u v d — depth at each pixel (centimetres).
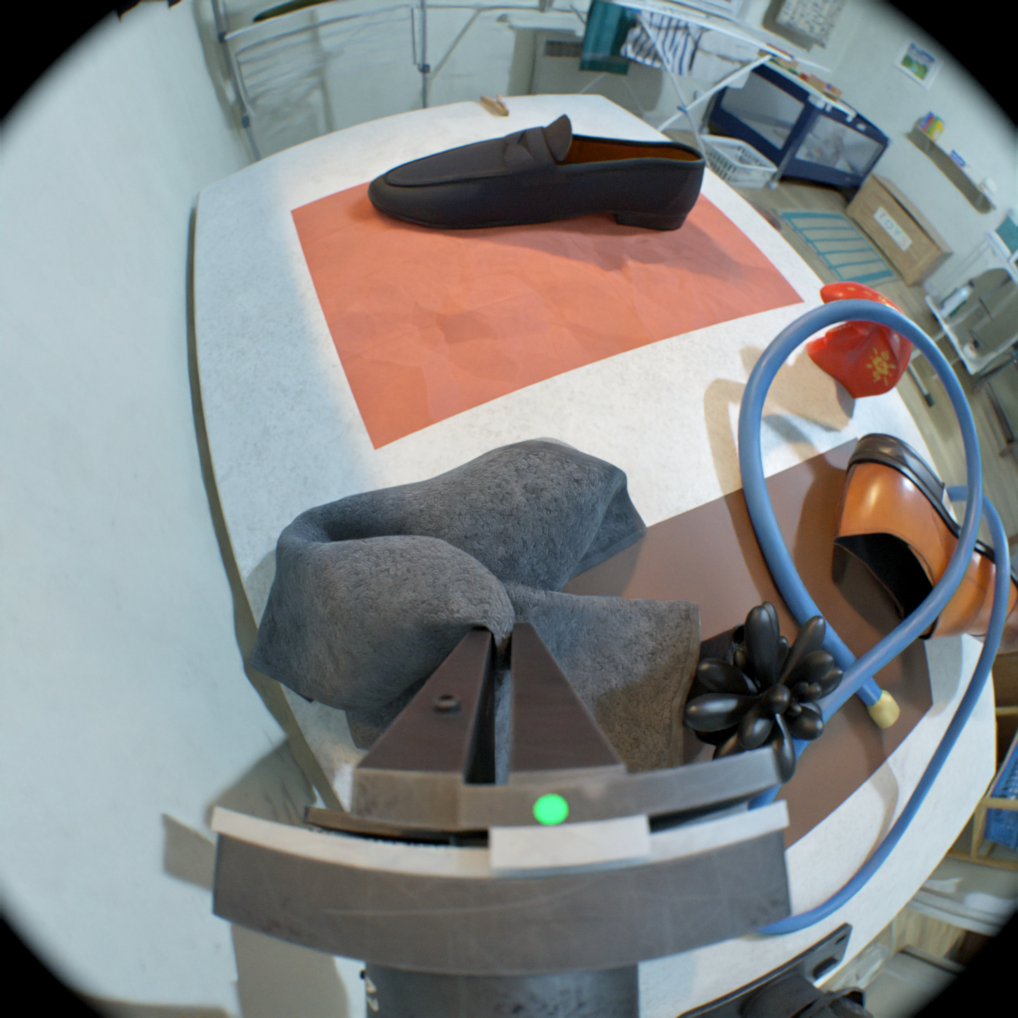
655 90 136.6
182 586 19.0
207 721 15.7
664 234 33.5
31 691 6.2
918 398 133.3
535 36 101.0
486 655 12.4
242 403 26.4
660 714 20.8
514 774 6.3
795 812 21.3
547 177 27.2
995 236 48.4
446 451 26.4
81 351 13.3
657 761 19.8
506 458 21.0
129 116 14.6
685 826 6.3
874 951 51.7
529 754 6.9
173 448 23.0
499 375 27.9
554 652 21.8
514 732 7.8
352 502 21.6
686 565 25.4
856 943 16.3
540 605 20.4
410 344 28.2
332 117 112.9
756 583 25.4
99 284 15.1
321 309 28.8
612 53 95.6
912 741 22.8
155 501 18.9
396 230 31.4
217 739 15.7
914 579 25.6
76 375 12.8
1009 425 139.5
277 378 27.1
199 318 28.3
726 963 17.5
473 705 9.0
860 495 22.9
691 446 27.7
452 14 80.7
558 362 28.5
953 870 45.4
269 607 21.6
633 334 29.7
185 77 28.9
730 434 28.2
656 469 27.0
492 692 13.8
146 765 10.1
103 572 12.5
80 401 13.1
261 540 24.2
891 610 25.6
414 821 5.8
